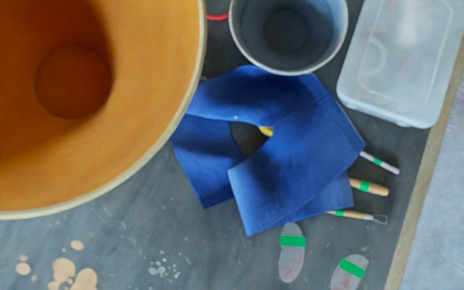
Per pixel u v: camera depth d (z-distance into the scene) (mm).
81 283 966
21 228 983
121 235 983
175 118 734
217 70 1039
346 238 986
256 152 1000
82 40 1021
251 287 969
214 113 987
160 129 763
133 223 987
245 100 997
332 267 976
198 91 980
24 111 975
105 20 982
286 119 986
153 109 875
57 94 1011
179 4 831
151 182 1000
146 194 996
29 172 863
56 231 983
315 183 992
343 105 1029
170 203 994
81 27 1006
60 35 1014
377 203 997
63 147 925
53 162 889
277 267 976
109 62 1014
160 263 975
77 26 1005
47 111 1005
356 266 976
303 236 986
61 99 1010
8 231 982
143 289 967
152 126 830
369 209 995
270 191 983
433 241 1745
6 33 969
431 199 1769
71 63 1022
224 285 969
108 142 900
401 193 1001
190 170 998
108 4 963
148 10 918
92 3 973
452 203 1767
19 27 979
